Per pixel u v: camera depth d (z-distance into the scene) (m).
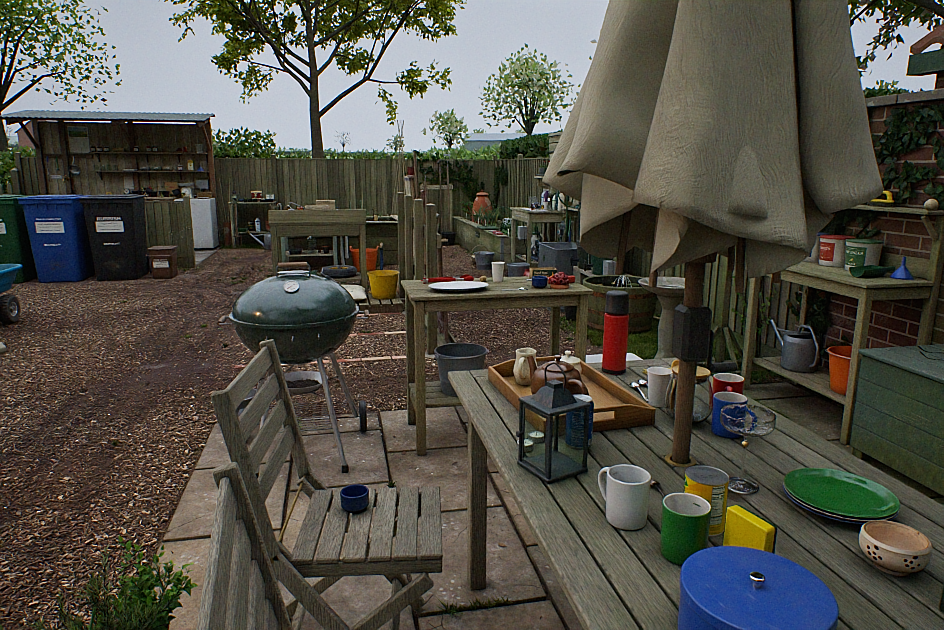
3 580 2.228
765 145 1.146
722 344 4.557
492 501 2.761
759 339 4.737
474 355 3.464
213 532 0.917
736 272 1.234
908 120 3.363
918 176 3.315
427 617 2.050
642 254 6.496
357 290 6.349
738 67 1.116
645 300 5.383
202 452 3.227
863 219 3.702
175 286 7.636
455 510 2.699
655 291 4.318
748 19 1.118
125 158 10.874
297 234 6.687
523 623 2.025
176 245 8.926
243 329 2.884
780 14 1.127
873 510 1.225
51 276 7.823
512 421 1.700
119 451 3.253
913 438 2.849
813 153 1.189
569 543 1.151
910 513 1.255
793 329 4.366
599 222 1.319
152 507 2.726
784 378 4.384
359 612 2.070
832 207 1.182
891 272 3.510
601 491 1.266
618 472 1.242
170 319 6.001
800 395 4.058
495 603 2.106
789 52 1.135
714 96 1.095
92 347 5.061
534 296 3.153
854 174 1.182
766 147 1.147
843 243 3.660
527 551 2.426
